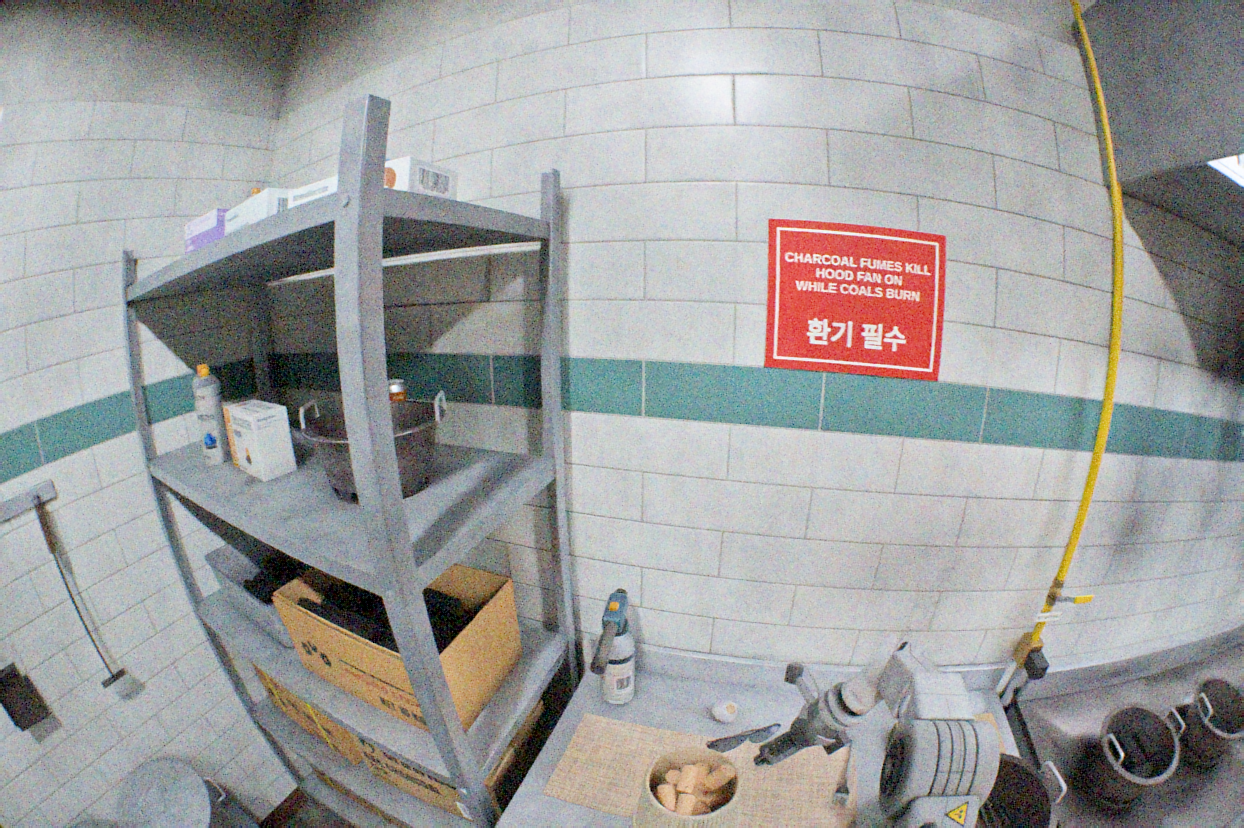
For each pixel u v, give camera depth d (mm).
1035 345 631
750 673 885
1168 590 590
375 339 406
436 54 783
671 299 793
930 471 737
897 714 299
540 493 951
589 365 859
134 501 672
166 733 602
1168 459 559
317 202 374
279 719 917
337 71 854
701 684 910
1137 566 620
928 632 801
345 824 995
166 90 543
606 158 760
